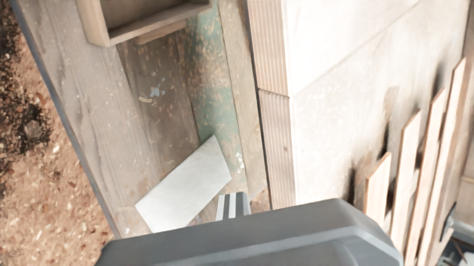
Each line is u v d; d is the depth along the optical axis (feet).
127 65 2.606
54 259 3.461
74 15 2.237
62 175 3.315
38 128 3.055
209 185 3.576
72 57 2.303
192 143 3.297
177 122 3.099
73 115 2.415
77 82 2.373
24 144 3.005
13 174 2.991
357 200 1.317
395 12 1.105
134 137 2.823
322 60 0.868
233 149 3.744
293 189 0.971
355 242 0.410
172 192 3.239
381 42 1.088
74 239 3.573
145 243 0.465
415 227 1.827
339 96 0.984
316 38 0.823
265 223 0.455
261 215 0.475
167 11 2.622
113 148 2.713
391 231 1.495
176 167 3.235
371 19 0.998
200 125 3.307
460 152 2.324
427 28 1.365
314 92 0.882
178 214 3.373
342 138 1.072
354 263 0.380
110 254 0.456
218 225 0.473
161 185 3.134
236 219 0.478
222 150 3.624
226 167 3.684
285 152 0.920
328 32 0.853
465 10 1.712
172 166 3.197
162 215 3.223
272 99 0.859
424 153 1.535
